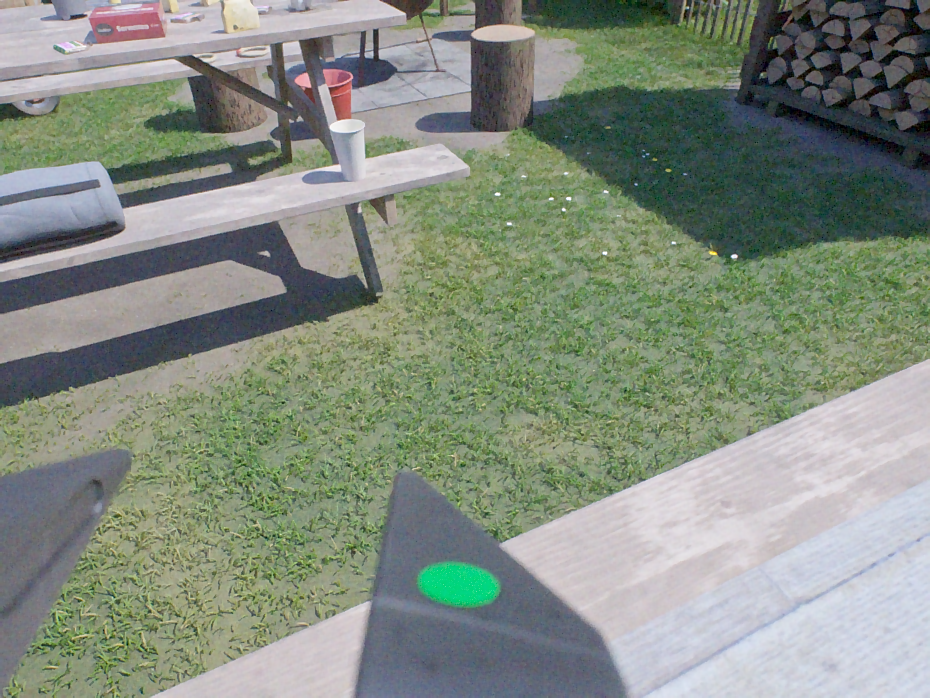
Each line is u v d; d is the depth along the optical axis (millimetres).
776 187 2473
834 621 278
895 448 357
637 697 256
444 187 2580
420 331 1849
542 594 74
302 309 1951
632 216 2333
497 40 2818
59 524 93
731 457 356
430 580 74
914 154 2544
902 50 2526
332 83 3143
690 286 1983
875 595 286
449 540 86
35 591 87
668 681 260
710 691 257
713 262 2076
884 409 380
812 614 280
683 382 1644
